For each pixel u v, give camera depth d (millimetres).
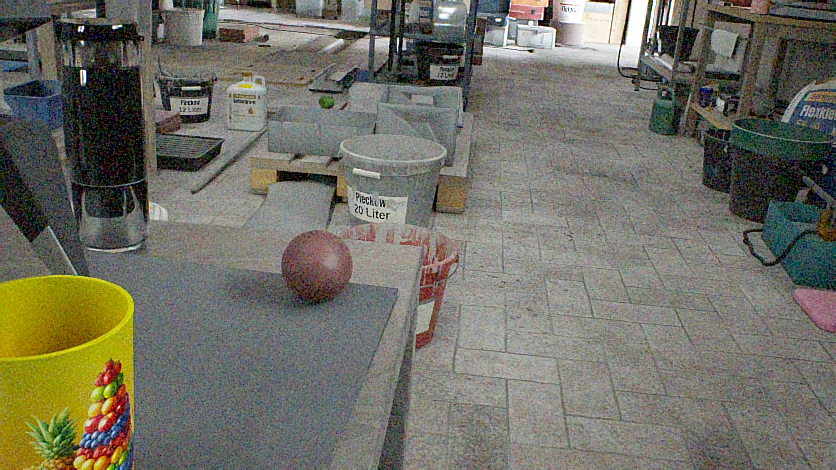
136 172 694
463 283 2213
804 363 1891
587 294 2200
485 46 7892
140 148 694
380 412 498
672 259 2512
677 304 2177
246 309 614
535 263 2396
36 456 308
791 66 4141
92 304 361
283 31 7947
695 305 2179
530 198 3035
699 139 4265
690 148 4100
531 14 8537
